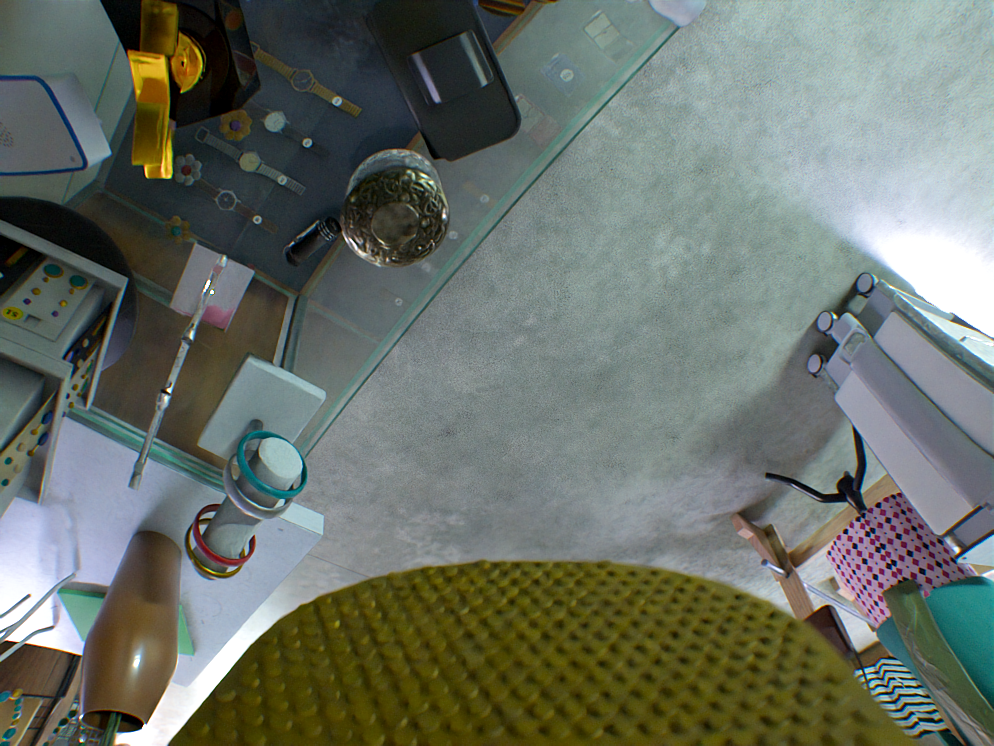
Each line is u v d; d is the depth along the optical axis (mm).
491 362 1829
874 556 1793
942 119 1449
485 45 423
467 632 98
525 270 1647
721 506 2438
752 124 1418
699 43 1271
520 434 2026
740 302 1791
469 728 72
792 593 2339
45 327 426
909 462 1407
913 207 1618
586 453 2122
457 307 1696
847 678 75
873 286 1714
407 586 115
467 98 451
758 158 1484
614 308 1758
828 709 68
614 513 2357
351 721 72
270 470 508
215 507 606
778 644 86
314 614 102
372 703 77
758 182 1531
